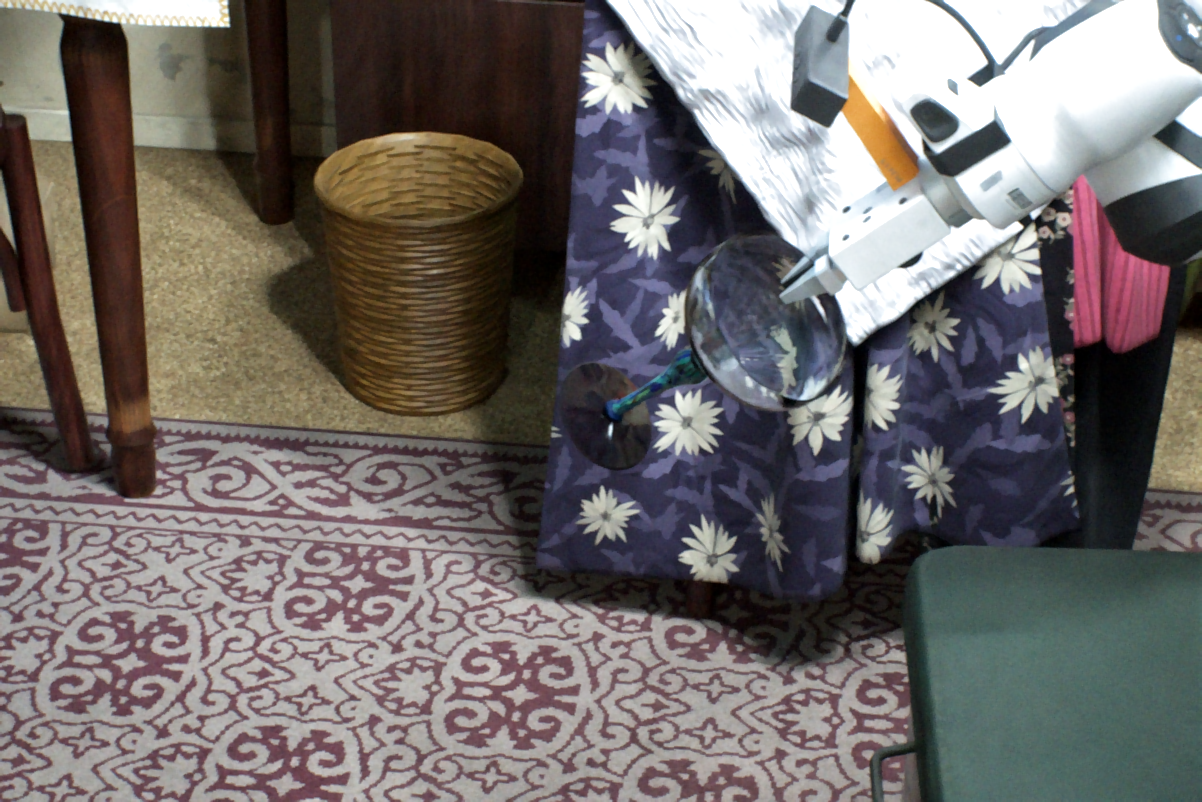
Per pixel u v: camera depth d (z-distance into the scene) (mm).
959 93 1761
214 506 2817
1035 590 1961
